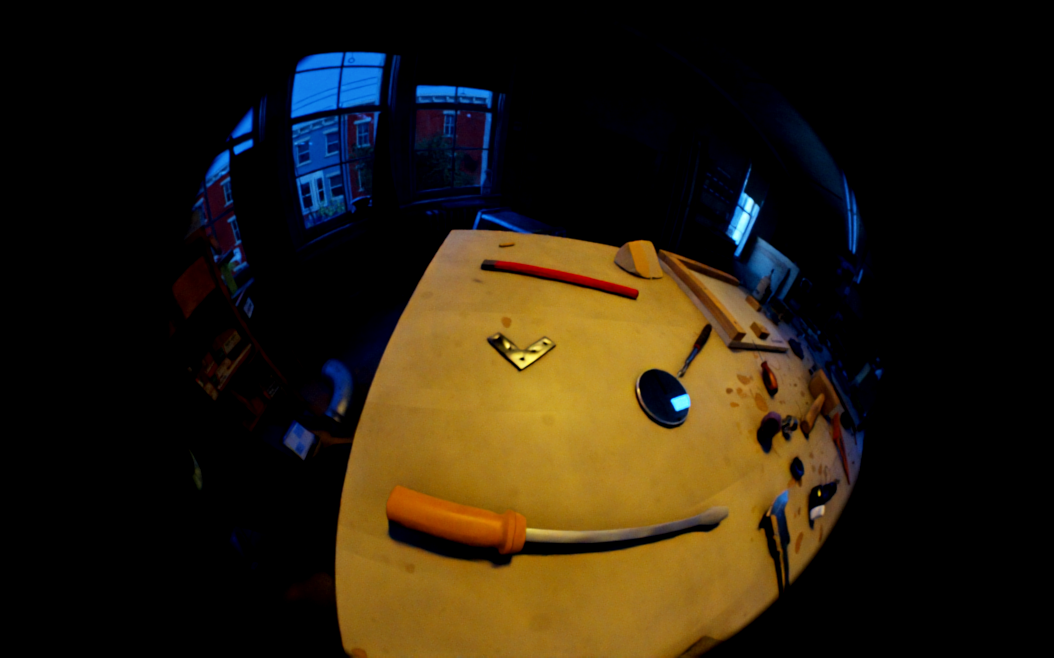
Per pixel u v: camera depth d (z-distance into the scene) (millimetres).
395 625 55
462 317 300
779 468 159
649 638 52
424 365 237
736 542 105
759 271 2827
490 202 2071
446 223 1869
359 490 132
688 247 2629
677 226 2431
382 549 103
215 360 251
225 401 345
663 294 439
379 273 1545
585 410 223
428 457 169
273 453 304
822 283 2856
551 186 2083
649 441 201
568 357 272
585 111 1473
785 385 288
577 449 192
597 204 2264
